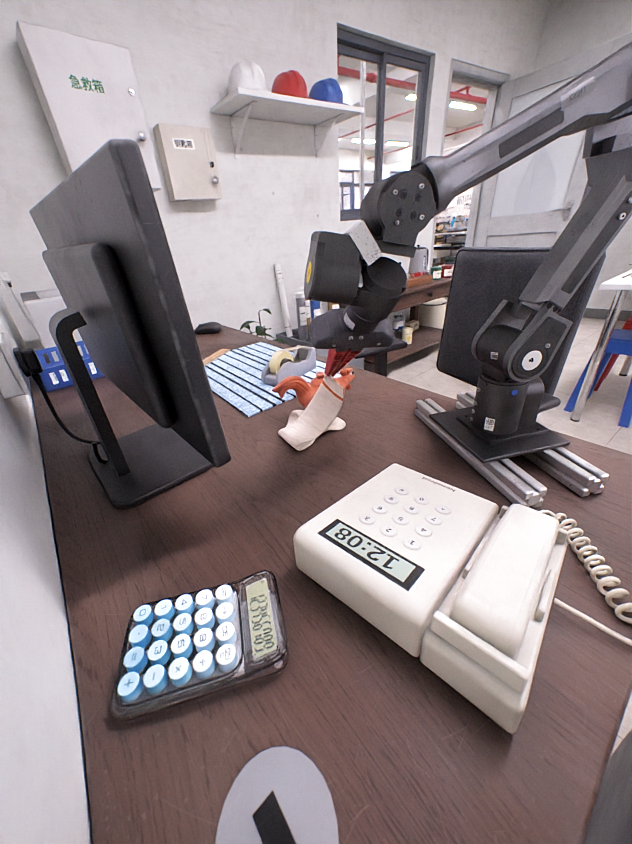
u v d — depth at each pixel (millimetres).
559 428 1853
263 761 242
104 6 1453
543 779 228
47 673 255
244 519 450
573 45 3083
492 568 279
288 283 2415
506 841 209
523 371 439
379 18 2195
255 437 629
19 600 259
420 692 270
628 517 402
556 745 241
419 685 274
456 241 4472
